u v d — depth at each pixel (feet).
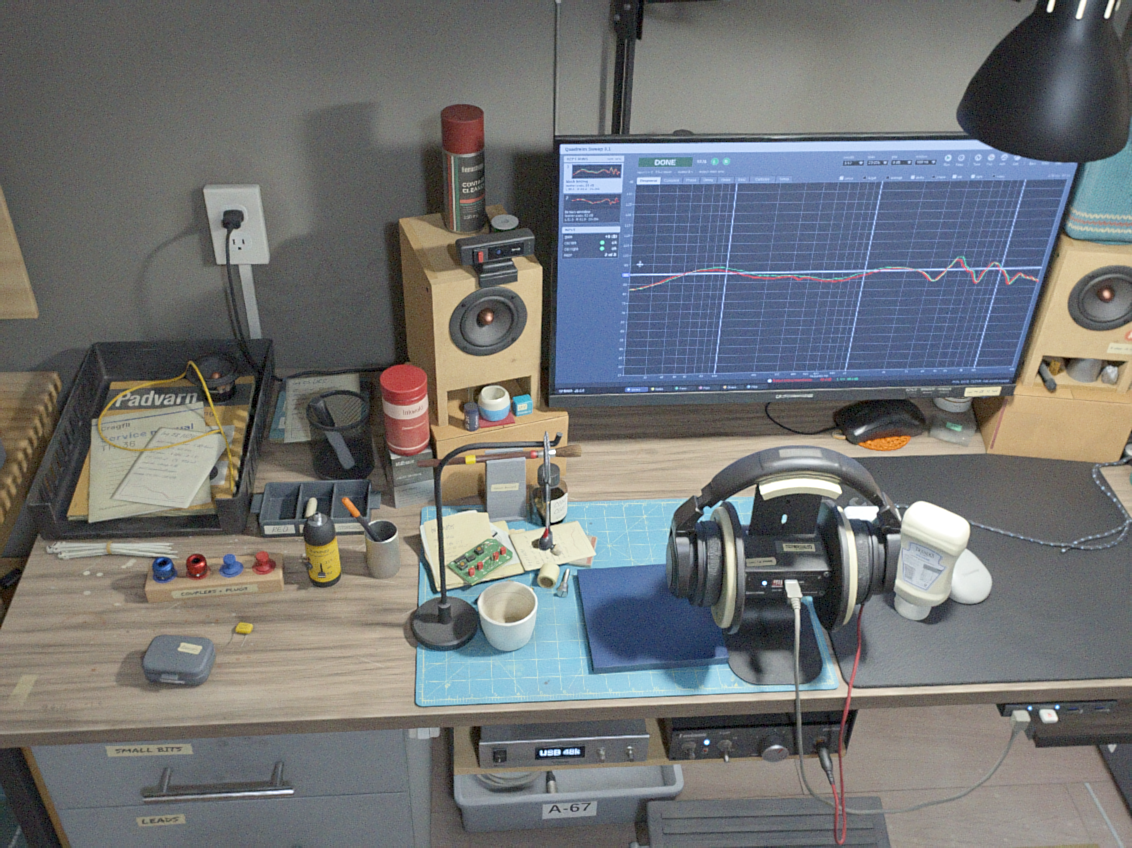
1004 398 5.206
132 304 5.558
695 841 6.142
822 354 4.909
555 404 4.954
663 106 5.134
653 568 4.716
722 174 4.398
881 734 7.122
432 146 5.172
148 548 4.771
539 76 5.010
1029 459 5.371
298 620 4.523
